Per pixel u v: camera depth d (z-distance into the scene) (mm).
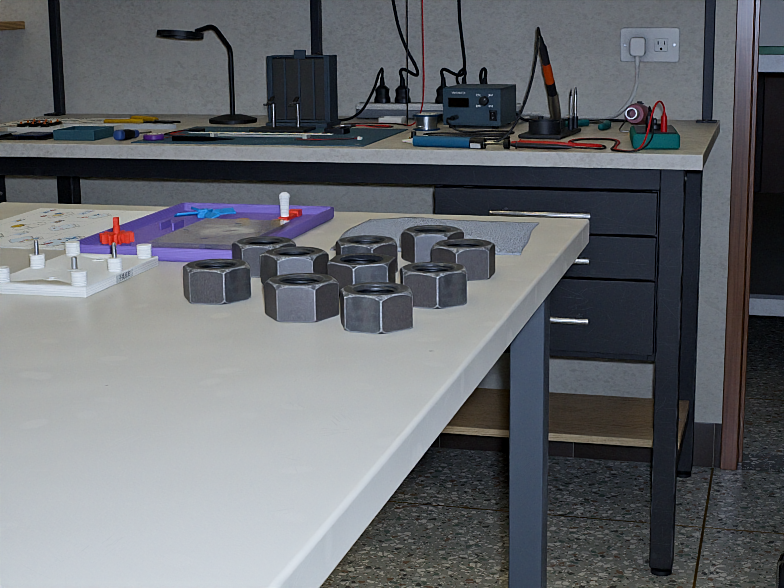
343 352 879
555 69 2898
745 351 2961
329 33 3011
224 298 1015
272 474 658
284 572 547
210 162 2510
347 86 3025
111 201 3232
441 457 3078
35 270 1114
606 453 3040
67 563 557
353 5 2984
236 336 924
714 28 2754
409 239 1162
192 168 2521
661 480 2398
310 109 2778
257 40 3058
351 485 642
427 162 2361
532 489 1381
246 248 1109
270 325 953
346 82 3024
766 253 4122
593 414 2799
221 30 3075
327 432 720
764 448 3103
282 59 2773
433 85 2974
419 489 2881
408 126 2766
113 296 1051
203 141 2520
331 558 601
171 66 3124
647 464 3012
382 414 749
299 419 742
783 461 3015
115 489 640
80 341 916
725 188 2856
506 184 2374
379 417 744
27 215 1444
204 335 928
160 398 784
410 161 2369
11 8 3200
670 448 2382
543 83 2911
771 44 3426
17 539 582
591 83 2885
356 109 2948
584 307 2371
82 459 682
